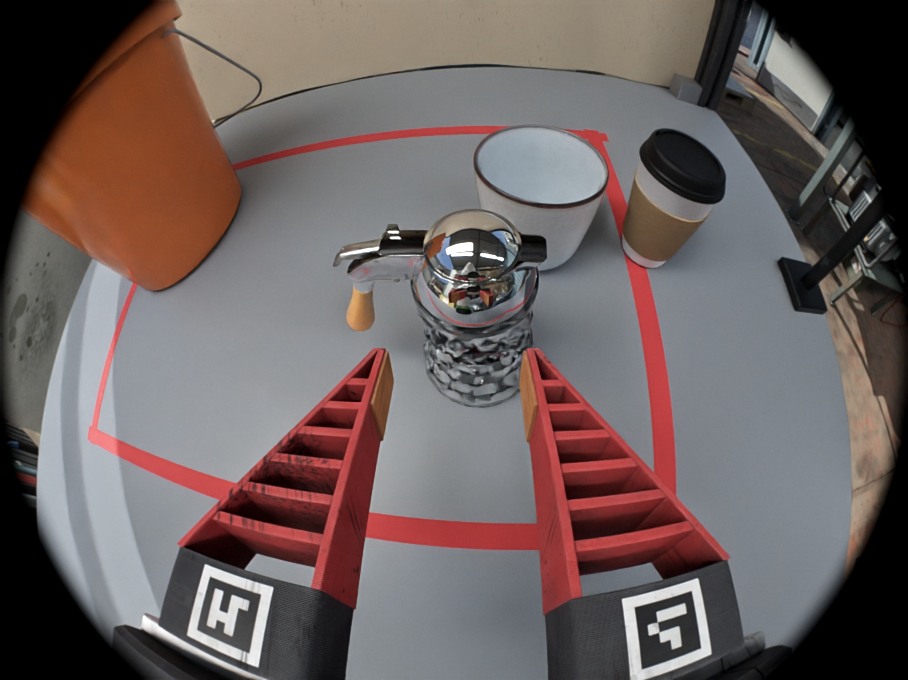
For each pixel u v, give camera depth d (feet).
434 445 0.728
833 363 0.663
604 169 0.629
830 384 0.642
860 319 3.189
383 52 1.315
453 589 0.604
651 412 0.705
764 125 5.420
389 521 0.671
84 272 2.371
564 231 0.662
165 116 0.578
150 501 0.703
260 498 0.229
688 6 0.781
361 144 1.162
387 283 0.894
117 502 0.699
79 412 0.847
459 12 1.114
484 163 0.714
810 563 0.452
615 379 0.744
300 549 0.209
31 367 1.615
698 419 0.683
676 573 0.204
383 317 0.857
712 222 0.898
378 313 0.862
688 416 0.690
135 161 0.560
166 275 0.927
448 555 0.635
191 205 0.840
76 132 0.332
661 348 0.759
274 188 1.122
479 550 0.634
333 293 0.900
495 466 0.700
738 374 0.708
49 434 0.821
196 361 0.866
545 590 0.219
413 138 1.141
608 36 1.114
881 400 2.567
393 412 0.763
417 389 0.779
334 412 0.304
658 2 0.820
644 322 0.789
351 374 0.336
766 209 0.916
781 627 0.394
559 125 1.119
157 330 0.935
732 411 0.676
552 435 0.269
